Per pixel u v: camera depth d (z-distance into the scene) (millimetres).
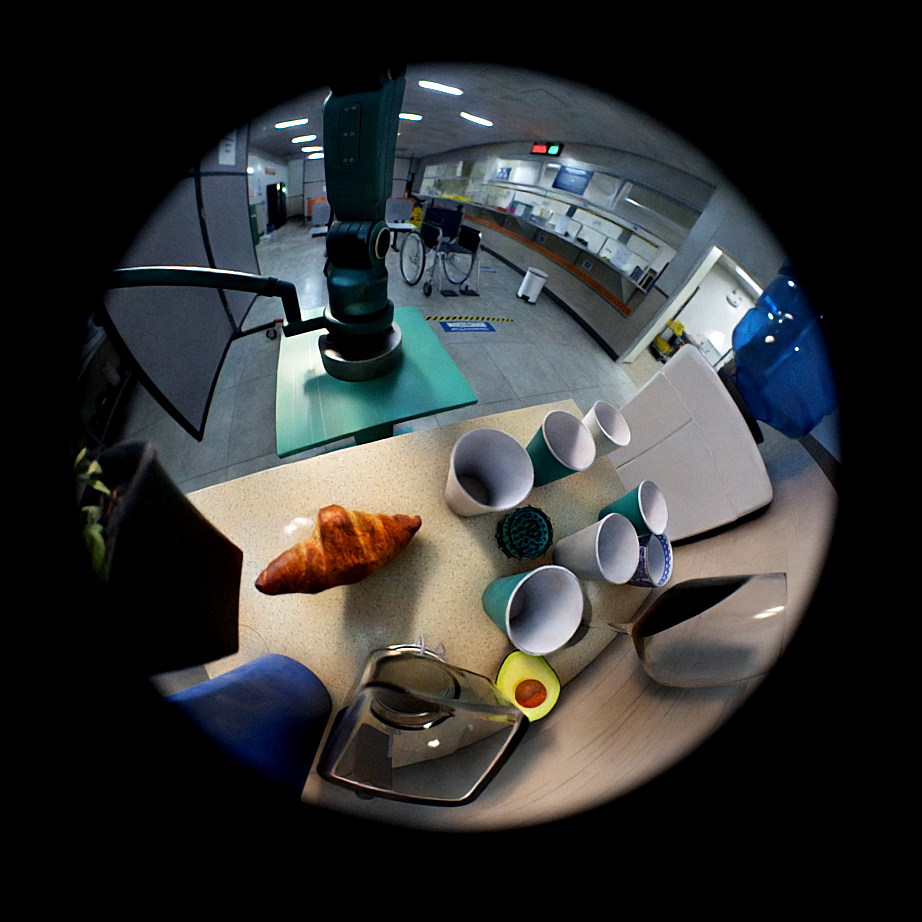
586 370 1941
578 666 174
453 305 1907
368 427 304
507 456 222
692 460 263
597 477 326
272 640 125
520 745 87
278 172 2168
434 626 183
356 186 114
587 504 296
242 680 53
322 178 3512
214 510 165
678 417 278
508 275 2945
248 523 177
